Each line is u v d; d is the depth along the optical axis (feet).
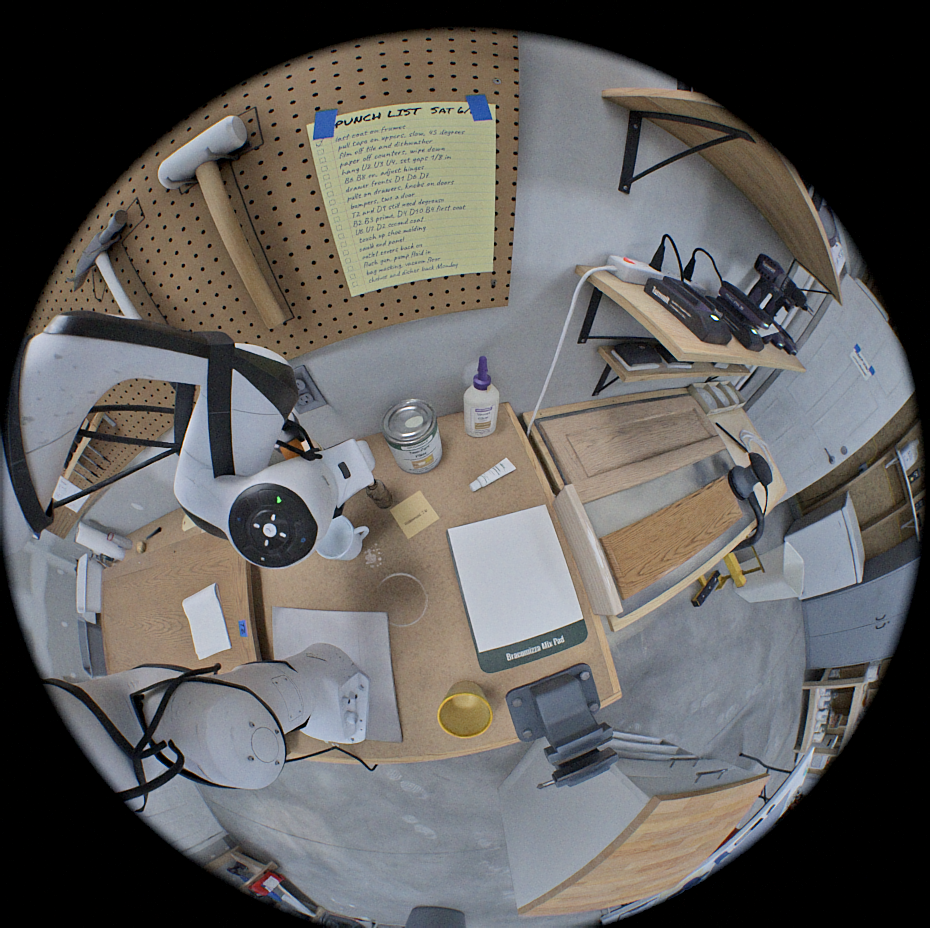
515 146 0.421
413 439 1.556
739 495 1.859
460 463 1.924
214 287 0.596
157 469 1.307
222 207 0.268
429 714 1.210
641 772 1.136
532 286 1.231
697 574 1.637
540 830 1.101
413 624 1.466
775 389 2.978
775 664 2.464
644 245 0.930
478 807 2.341
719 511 1.783
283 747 0.372
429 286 1.057
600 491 1.926
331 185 0.459
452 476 1.882
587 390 2.287
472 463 1.921
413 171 0.503
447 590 1.553
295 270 0.747
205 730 0.214
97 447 0.647
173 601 1.262
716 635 3.383
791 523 4.130
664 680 3.211
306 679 0.899
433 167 0.500
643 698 3.126
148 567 1.352
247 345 0.514
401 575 1.598
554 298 1.327
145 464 0.423
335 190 0.487
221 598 1.328
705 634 3.455
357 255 0.800
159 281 0.364
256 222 0.457
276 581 1.567
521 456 1.935
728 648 3.168
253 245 0.542
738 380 2.695
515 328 1.506
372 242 0.767
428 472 1.901
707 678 2.989
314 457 0.882
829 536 2.081
